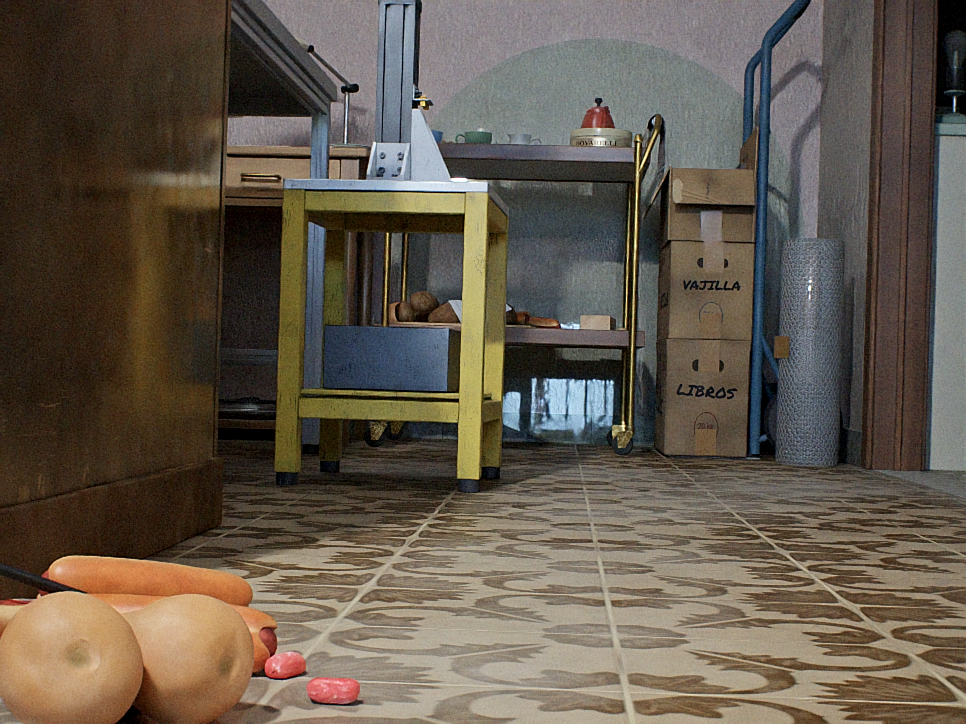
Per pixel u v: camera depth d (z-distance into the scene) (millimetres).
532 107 4280
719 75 4254
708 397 3675
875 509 2319
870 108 3536
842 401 3781
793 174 4244
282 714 831
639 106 4265
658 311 4015
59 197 1213
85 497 1274
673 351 3681
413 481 2613
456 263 4289
